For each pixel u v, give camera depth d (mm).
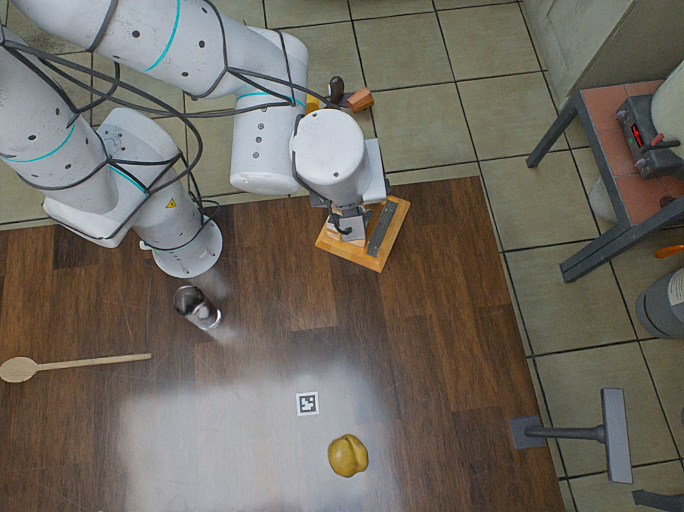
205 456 977
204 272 1105
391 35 2220
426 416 1004
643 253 1874
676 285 1568
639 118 1444
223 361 1039
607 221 1917
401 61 2171
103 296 1085
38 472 966
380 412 1006
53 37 2210
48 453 978
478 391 1021
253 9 2269
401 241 1131
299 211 1156
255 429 994
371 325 1066
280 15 2257
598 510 1581
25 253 1118
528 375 1032
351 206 771
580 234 1901
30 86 484
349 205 757
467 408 1009
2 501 949
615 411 677
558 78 2028
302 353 1045
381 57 2178
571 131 2055
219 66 569
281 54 642
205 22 542
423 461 975
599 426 708
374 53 2185
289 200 1165
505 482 963
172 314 1072
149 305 1079
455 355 1045
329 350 1048
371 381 1026
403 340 1055
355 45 2200
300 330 1062
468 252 1123
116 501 950
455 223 1147
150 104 2091
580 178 1984
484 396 1017
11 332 1058
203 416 1002
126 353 1044
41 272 1103
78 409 1006
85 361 1026
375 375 1031
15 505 947
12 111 482
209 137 2038
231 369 1034
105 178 664
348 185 646
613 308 1803
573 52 1913
